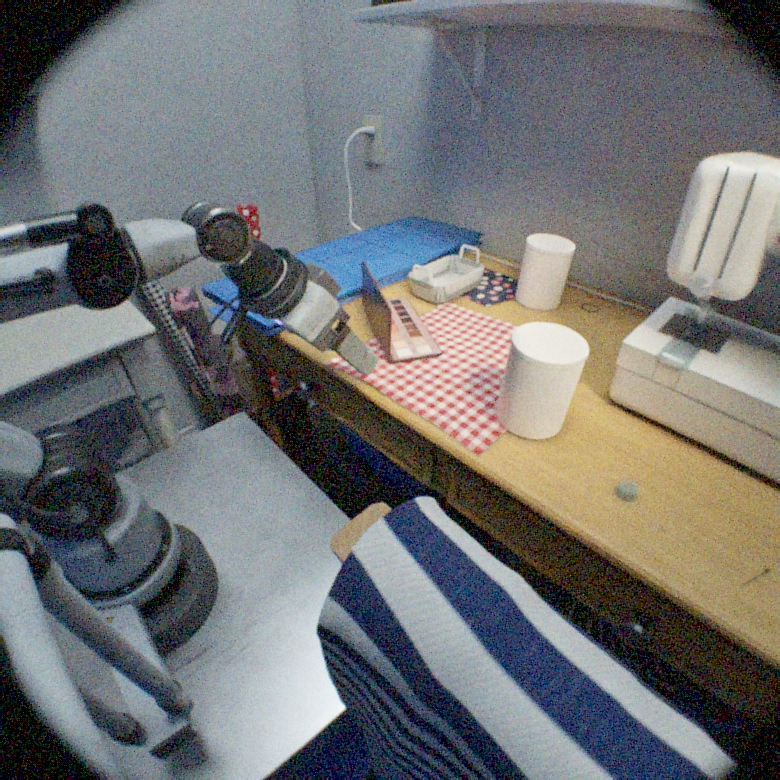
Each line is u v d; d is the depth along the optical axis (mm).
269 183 1197
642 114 619
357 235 935
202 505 591
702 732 120
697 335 473
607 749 112
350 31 930
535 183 804
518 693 126
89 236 246
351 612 154
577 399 519
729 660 325
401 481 996
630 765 108
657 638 378
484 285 783
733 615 303
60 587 194
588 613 504
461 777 159
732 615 303
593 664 134
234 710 389
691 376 419
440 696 135
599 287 808
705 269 391
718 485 408
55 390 608
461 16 609
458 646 134
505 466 432
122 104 849
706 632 330
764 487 404
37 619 124
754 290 618
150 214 1008
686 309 524
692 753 110
